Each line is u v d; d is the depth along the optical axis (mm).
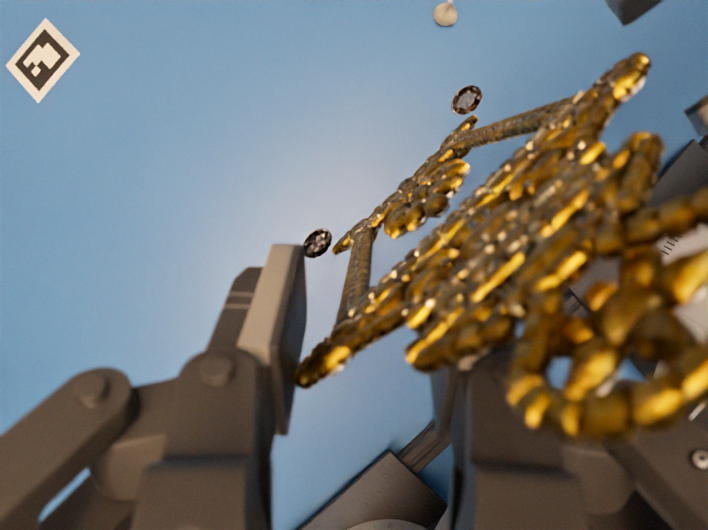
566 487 51
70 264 441
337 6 422
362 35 423
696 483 55
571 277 54
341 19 423
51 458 60
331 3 422
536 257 60
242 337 83
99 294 442
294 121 429
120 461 70
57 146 436
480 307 62
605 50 417
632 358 404
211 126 431
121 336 443
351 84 426
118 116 433
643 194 54
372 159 428
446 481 441
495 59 421
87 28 430
